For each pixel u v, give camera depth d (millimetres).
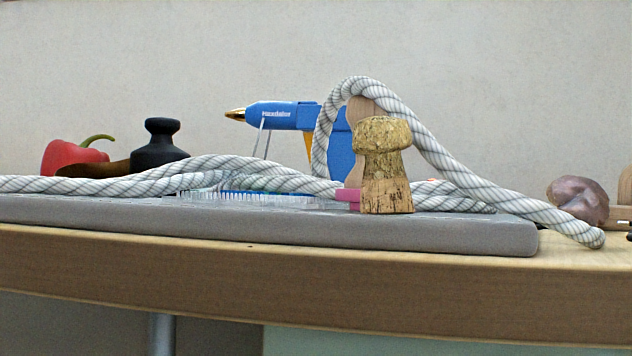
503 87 890
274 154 967
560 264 241
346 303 259
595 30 861
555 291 239
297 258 264
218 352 976
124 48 1037
